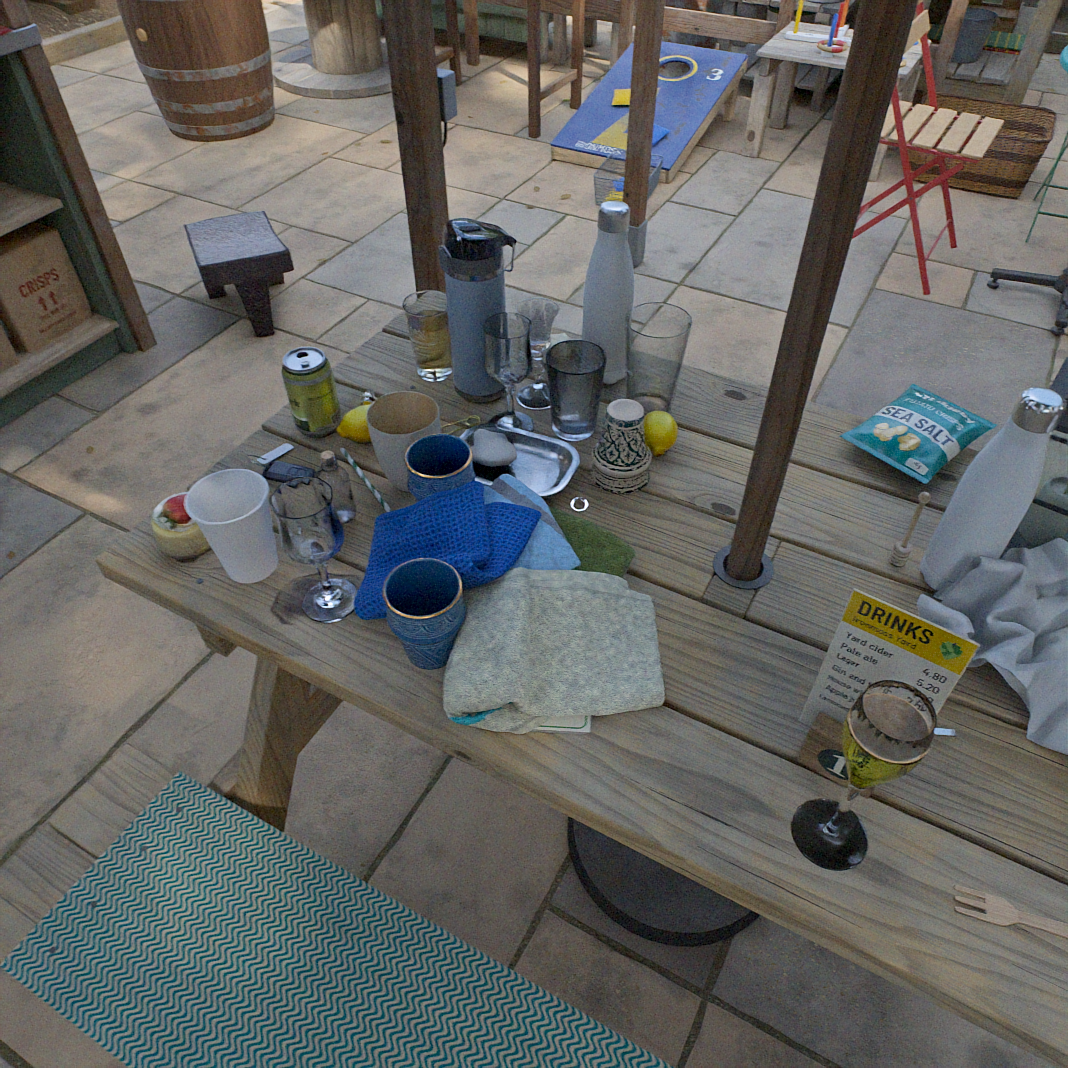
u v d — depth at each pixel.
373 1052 0.910
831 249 0.689
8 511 2.140
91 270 2.435
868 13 0.574
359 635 0.930
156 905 1.019
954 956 0.695
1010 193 3.373
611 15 4.069
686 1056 1.294
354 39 4.231
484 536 0.931
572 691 0.854
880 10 0.568
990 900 0.724
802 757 0.810
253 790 1.156
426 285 1.892
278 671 1.102
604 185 3.278
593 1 4.068
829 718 0.783
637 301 2.846
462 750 0.839
